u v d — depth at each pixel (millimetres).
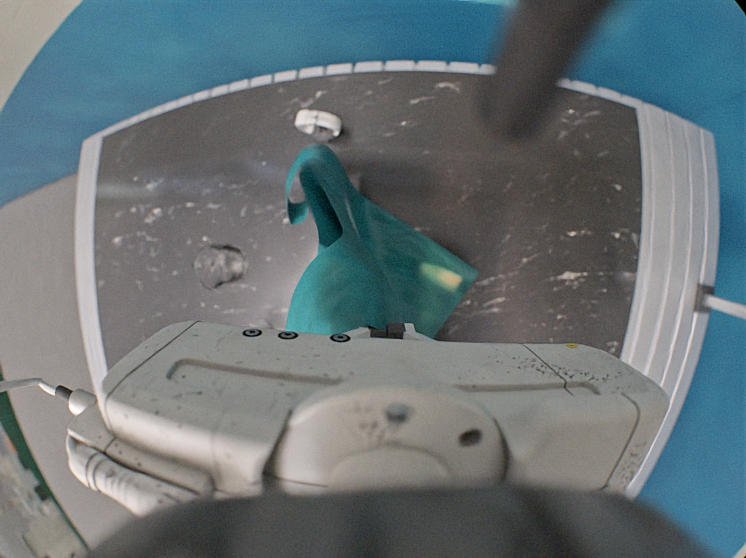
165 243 653
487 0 422
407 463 64
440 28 563
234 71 804
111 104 846
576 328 469
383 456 63
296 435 66
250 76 854
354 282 187
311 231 558
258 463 60
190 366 92
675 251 395
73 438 57
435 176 493
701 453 391
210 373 90
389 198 517
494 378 94
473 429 70
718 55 200
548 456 56
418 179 501
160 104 973
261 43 653
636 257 421
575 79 627
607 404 57
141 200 660
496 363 104
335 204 303
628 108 377
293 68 819
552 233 460
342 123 515
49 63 397
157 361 86
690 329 406
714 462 326
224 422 64
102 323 784
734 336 380
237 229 595
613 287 442
